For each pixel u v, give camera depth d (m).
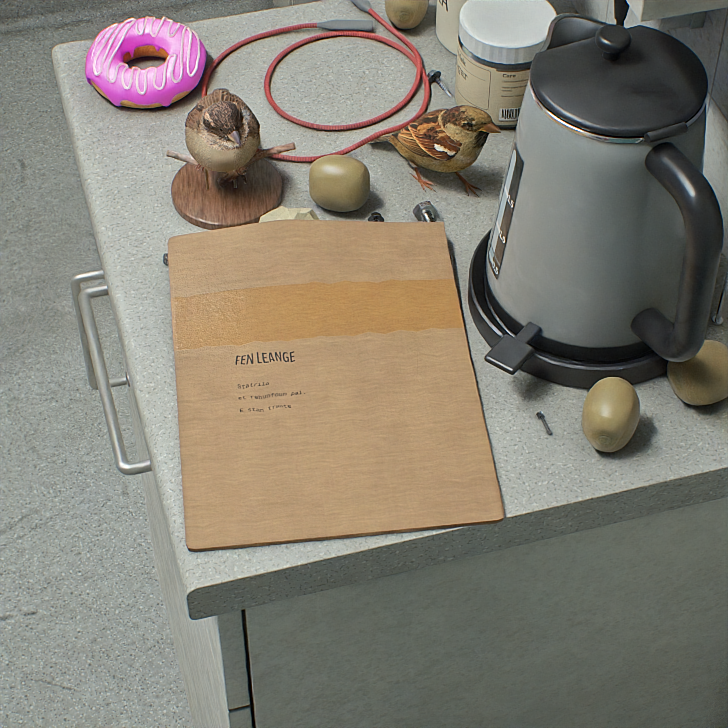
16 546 2.205
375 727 1.313
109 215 1.324
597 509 1.151
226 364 1.209
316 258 1.255
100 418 2.353
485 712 1.345
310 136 1.389
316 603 1.159
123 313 1.253
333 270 1.253
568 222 1.120
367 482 1.141
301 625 1.174
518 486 1.145
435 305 1.247
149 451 1.176
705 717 1.466
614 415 1.132
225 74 1.443
